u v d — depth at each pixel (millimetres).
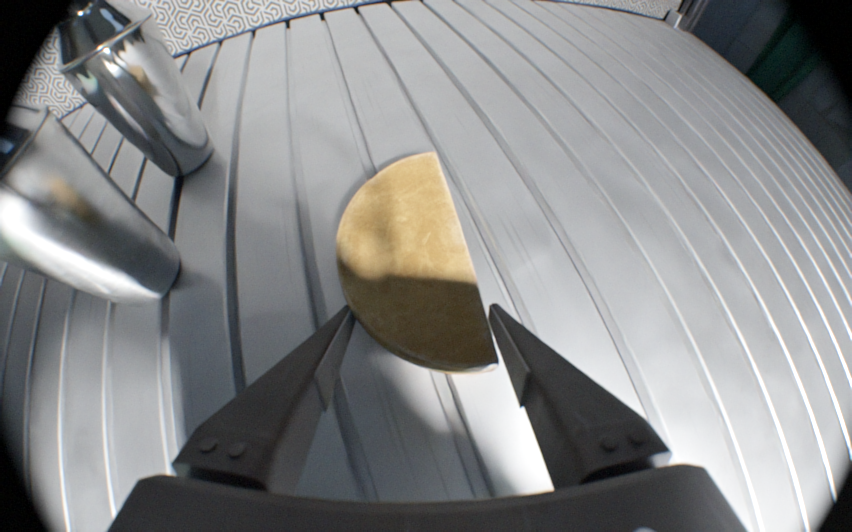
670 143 246
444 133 224
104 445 117
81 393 127
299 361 93
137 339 146
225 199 193
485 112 240
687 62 368
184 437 127
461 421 151
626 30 393
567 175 212
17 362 127
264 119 231
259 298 162
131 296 134
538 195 208
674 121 266
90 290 110
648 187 216
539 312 165
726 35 1002
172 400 134
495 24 337
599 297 175
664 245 190
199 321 154
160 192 196
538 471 130
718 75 370
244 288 165
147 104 135
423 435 137
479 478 139
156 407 131
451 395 157
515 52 298
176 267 161
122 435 122
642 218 199
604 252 184
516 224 190
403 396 145
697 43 448
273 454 58
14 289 152
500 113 240
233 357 151
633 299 171
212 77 272
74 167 80
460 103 243
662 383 149
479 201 196
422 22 328
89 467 110
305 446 75
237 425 62
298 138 221
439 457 133
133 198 199
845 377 145
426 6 375
